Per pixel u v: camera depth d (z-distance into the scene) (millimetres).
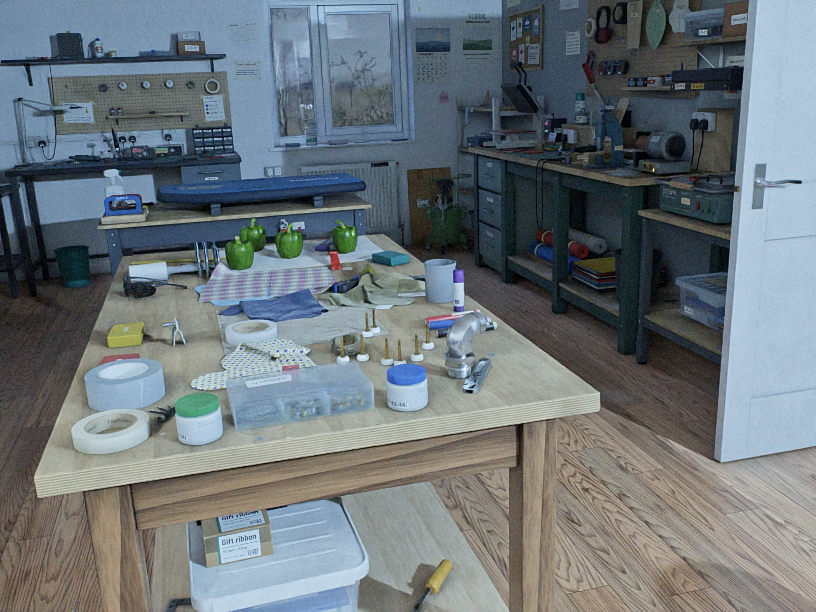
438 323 1699
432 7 6443
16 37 5729
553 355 4020
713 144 3782
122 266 2460
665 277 4656
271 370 1483
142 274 2214
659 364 3837
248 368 1496
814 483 2690
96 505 1219
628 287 3880
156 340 1714
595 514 2553
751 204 2592
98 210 6177
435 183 6809
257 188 3857
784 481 2710
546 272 4898
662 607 2099
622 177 3760
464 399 1329
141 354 1626
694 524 2475
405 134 6807
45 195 6050
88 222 6180
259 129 6335
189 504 1272
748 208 2593
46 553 2464
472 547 2401
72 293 5682
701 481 2732
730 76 3072
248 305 1896
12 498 2811
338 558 1519
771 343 2778
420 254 6494
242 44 6138
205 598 1409
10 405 3660
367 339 1662
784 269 2710
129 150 6123
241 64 6172
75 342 4553
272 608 1523
